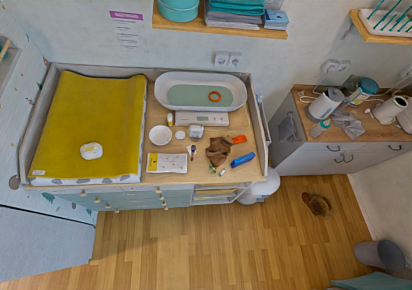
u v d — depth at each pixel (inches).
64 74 43.27
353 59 50.05
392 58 50.94
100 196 47.09
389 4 38.72
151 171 39.34
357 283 58.11
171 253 65.79
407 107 55.52
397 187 68.92
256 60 47.92
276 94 60.02
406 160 66.14
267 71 51.39
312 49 46.31
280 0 33.25
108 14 35.92
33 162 34.77
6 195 33.05
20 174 34.80
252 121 48.90
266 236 72.53
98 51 42.33
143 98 44.20
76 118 41.01
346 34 43.34
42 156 35.20
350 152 61.69
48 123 37.96
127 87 45.98
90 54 42.82
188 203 63.40
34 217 38.30
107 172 37.36
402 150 63.55
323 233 76.02
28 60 38.28
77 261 53.67
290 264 69.64
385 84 59.85
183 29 30.98
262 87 56.75
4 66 28.90
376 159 69.82
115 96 44.84
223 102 48.12
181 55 44.95
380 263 64.95
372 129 55.25
